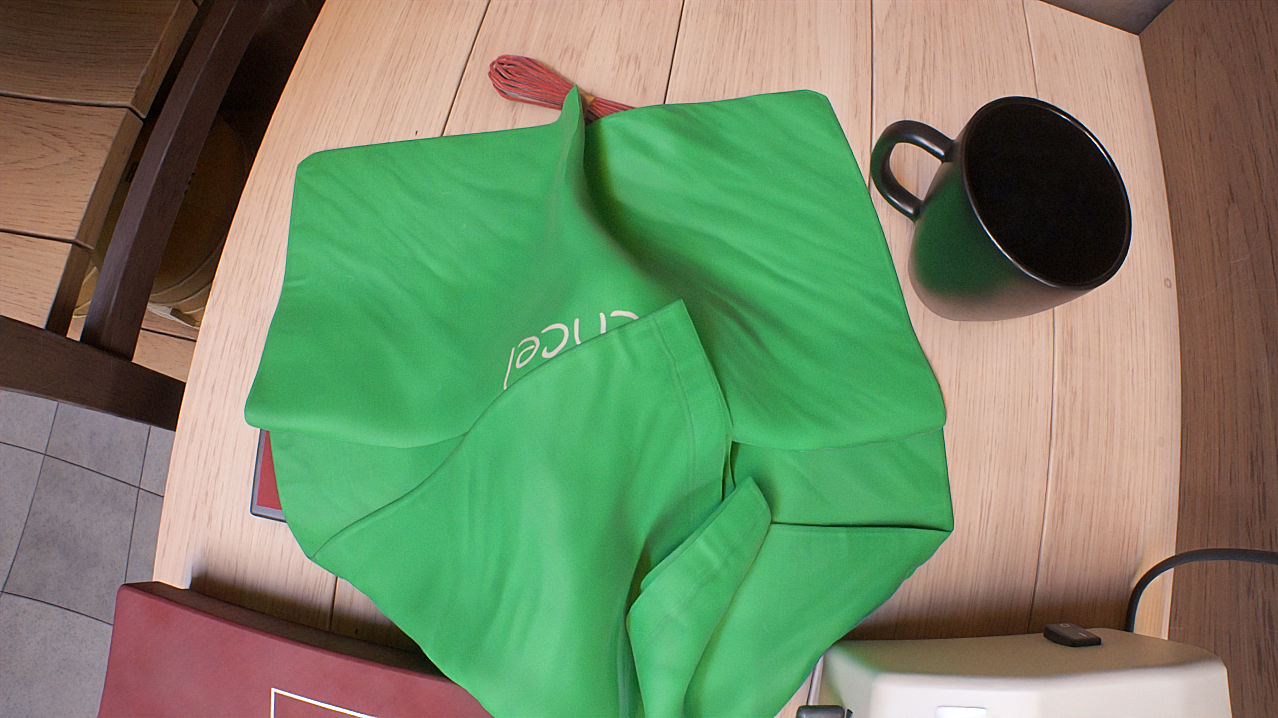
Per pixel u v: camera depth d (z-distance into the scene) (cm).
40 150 36.8
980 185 31.7
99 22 39.3
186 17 40.8
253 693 24.6
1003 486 32.6
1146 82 39.2
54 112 37.5
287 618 30.6
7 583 107.8
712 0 39.1
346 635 30.5
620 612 27.9
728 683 29.1
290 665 25.0
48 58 38.5
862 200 35.9
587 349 26.3
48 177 36.3
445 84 37.4
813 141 36.6
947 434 33.2
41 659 104.6
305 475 30.7
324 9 39.0
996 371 34.0
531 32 38.3
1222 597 27.5
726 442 29.8
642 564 29.3
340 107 37.1
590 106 35.8
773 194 35.8
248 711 24.4
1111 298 35.2
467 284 34.0
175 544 31.1
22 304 34.1
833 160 36.4
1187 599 29.7
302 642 25.5
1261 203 28.7
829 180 36.1
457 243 34.9
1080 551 31.8
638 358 26.8
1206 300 32.3
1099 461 32.9
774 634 29.7
